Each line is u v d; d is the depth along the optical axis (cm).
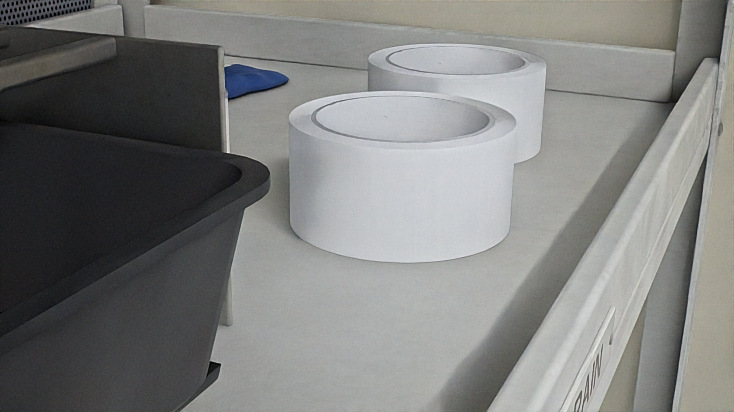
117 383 25.4
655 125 62.5
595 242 34.2
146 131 34.2
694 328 77.4
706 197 66.5
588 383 29.8
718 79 63.8
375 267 40.6
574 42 69.8
